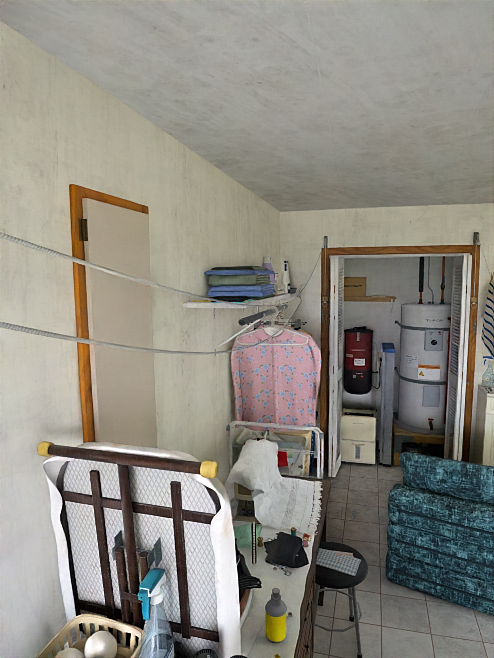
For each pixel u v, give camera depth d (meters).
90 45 1.072
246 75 1.261
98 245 1.283
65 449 0.966
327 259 3.935
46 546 1.135
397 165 2.324
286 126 1.707
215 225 2.351
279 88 1.353
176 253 1.887
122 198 1.464
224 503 0.890
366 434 4.154
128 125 1.485
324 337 4.025
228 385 2.629
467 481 2.361
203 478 0.907
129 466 0.992
